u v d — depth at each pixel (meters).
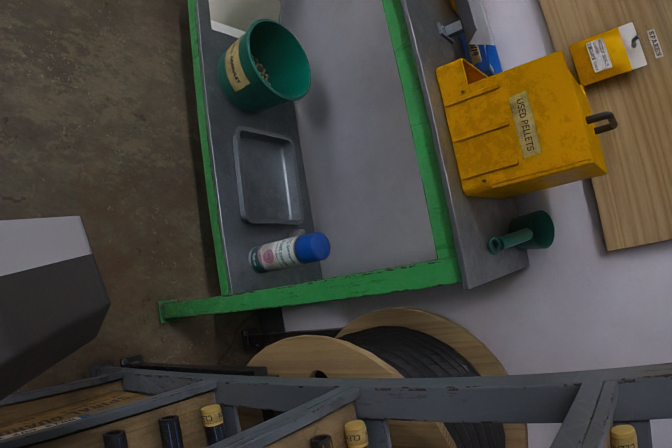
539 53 0.908
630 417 0.339
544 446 0.895
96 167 1.102
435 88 0.708
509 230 0.834
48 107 1.023
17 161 0.941
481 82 0.672
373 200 1.171
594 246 0.847
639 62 0.744
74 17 1.115
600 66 0.780
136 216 1.168
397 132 1.126
